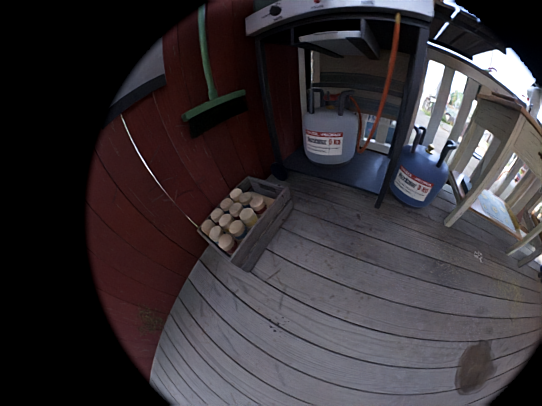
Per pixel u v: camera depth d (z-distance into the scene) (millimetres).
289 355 316
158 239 271
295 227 629
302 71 608
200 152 370
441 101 476
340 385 254
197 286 415
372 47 267
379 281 486
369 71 514
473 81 267
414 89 260
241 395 169
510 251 451
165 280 296
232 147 508
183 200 362
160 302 249
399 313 405
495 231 607
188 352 214
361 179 688
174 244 347
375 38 250
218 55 192
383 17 108
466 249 545
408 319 387
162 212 279
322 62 539
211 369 207
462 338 283
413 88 259
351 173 716
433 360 261
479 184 390
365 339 357
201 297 390
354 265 528
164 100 137
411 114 325
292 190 776
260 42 232
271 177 853
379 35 219
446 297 416
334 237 602
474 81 263
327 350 336
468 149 575
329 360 312
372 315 410
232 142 496
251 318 383
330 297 453
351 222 651
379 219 664
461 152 582
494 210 495
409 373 250
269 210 501
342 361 310
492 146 446
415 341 329
